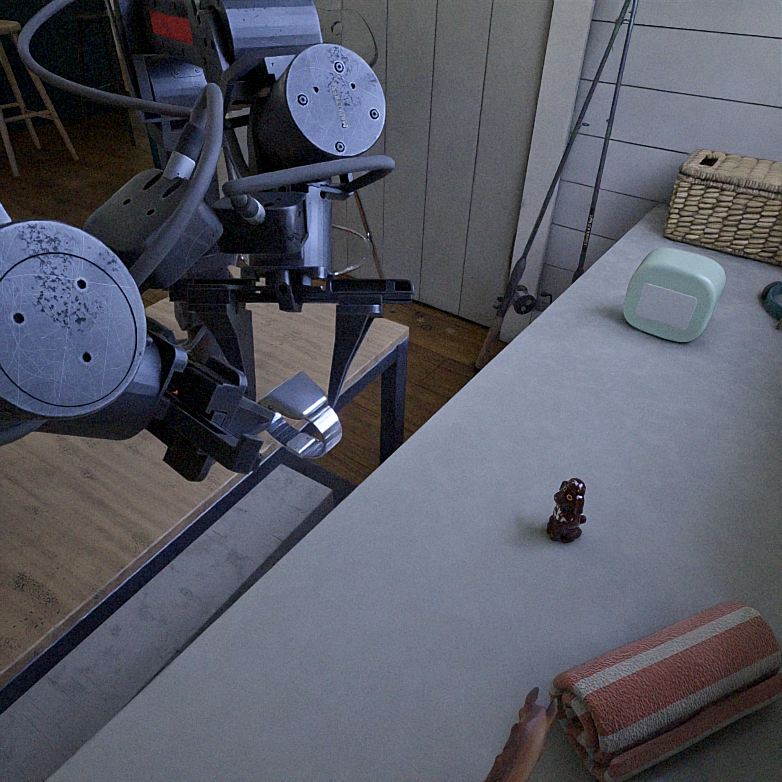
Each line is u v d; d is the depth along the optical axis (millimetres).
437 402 1671
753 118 1269
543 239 1672
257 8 365
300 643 537
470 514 661
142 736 473
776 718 495
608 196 1527
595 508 673
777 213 1137
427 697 502
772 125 1255
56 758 713
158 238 232
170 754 463
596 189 1407
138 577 598
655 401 831
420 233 1943
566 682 459
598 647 541
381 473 708
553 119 1496
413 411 1637
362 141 341
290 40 378
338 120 334
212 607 876
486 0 1474
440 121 1707
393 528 643
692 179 1187
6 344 169
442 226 1879
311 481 1081
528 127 1565
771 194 1125
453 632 549
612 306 1043
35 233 177
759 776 460
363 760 463
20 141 3553
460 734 479
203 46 385
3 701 505
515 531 644
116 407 268
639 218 1508
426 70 1657
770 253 1184
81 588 555
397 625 553
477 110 1626
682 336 935
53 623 527
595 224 1583
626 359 912
